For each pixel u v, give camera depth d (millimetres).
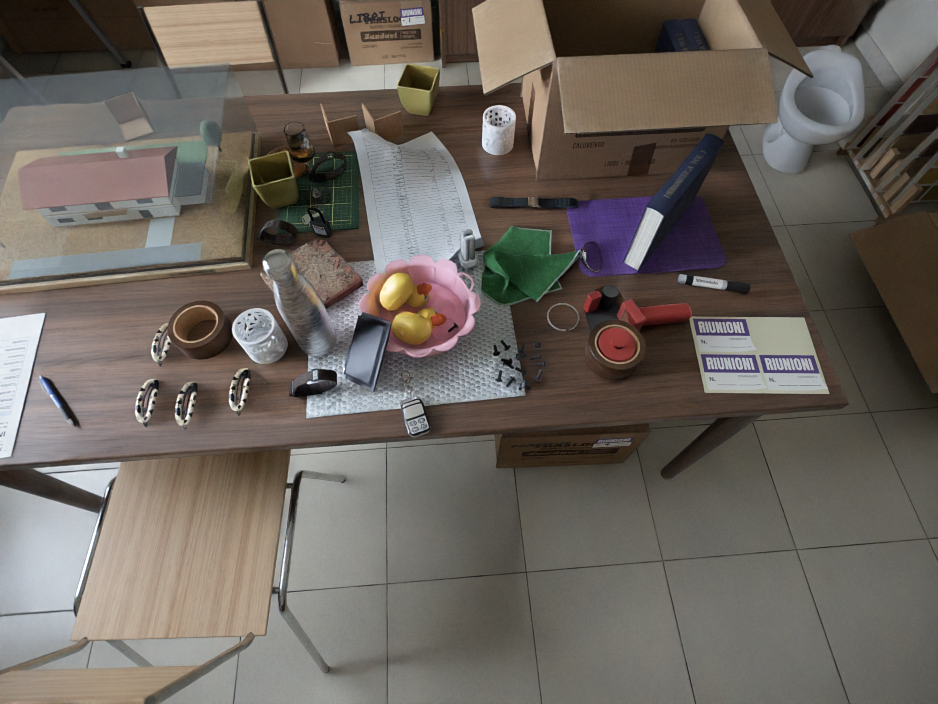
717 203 1210
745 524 1605
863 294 1993
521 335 1048
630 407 978
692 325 1058
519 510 1623
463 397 986
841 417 1765
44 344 1037
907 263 1791
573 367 1016
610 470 1681
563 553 1566
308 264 1095
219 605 1098
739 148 2352
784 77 2580
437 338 1038
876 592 1519
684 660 1440
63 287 1094
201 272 1108
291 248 1147
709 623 1481
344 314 1066
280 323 1060
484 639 1462
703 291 1098
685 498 1641
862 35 2651
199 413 971
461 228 1173
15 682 819
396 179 1209
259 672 1425
